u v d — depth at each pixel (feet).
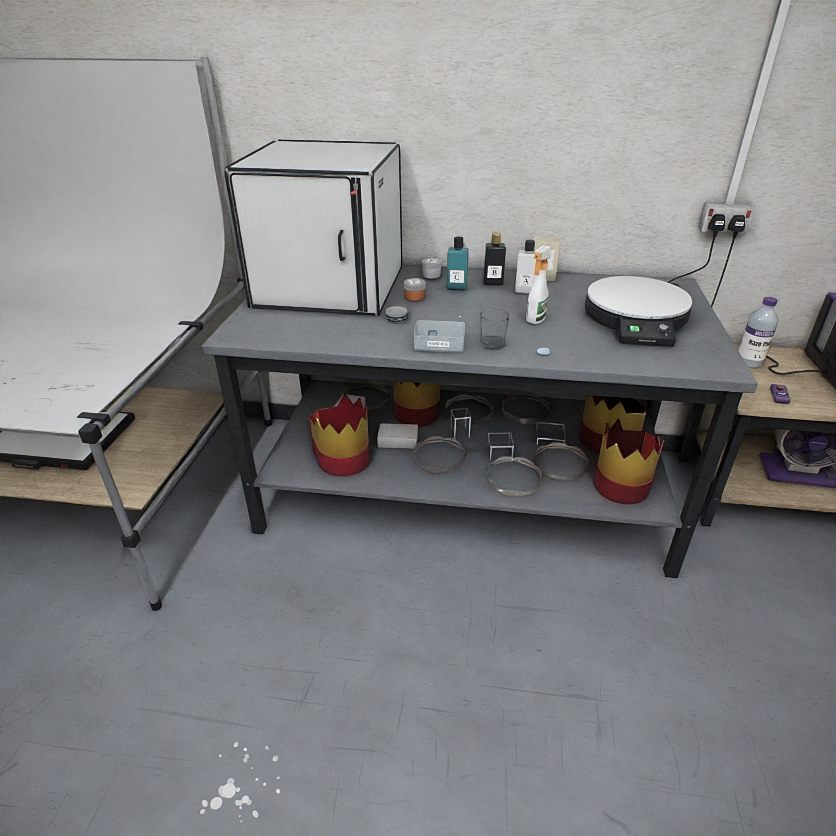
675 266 6.995
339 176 5.447
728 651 5.807
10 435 6.758
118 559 6.779
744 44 5.743
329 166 5.634
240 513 7.386
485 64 6.137
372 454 7.063
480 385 5.577
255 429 8.839
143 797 4.748
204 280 7.170
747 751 5.032
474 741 5.104
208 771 4.908
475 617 6.132
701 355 5.475
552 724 5.223
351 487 6.583
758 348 6.725
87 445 6.603
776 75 5.843
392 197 6.408
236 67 6.481
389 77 6.326
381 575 6.583
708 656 5.763
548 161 6.561
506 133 6.466
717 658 5.745
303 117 6.666
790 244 6.683
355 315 6.186
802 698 5.414
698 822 4.597
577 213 6.821
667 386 5.202
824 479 7.075
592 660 5.730
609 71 6.019
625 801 4.719
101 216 7.312
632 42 5.859
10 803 4.714
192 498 7.611
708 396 5.309
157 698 5.424
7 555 6.830
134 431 6.981
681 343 5.668
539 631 5.995
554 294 6.622
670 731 5.171
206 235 7.208
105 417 5.079
